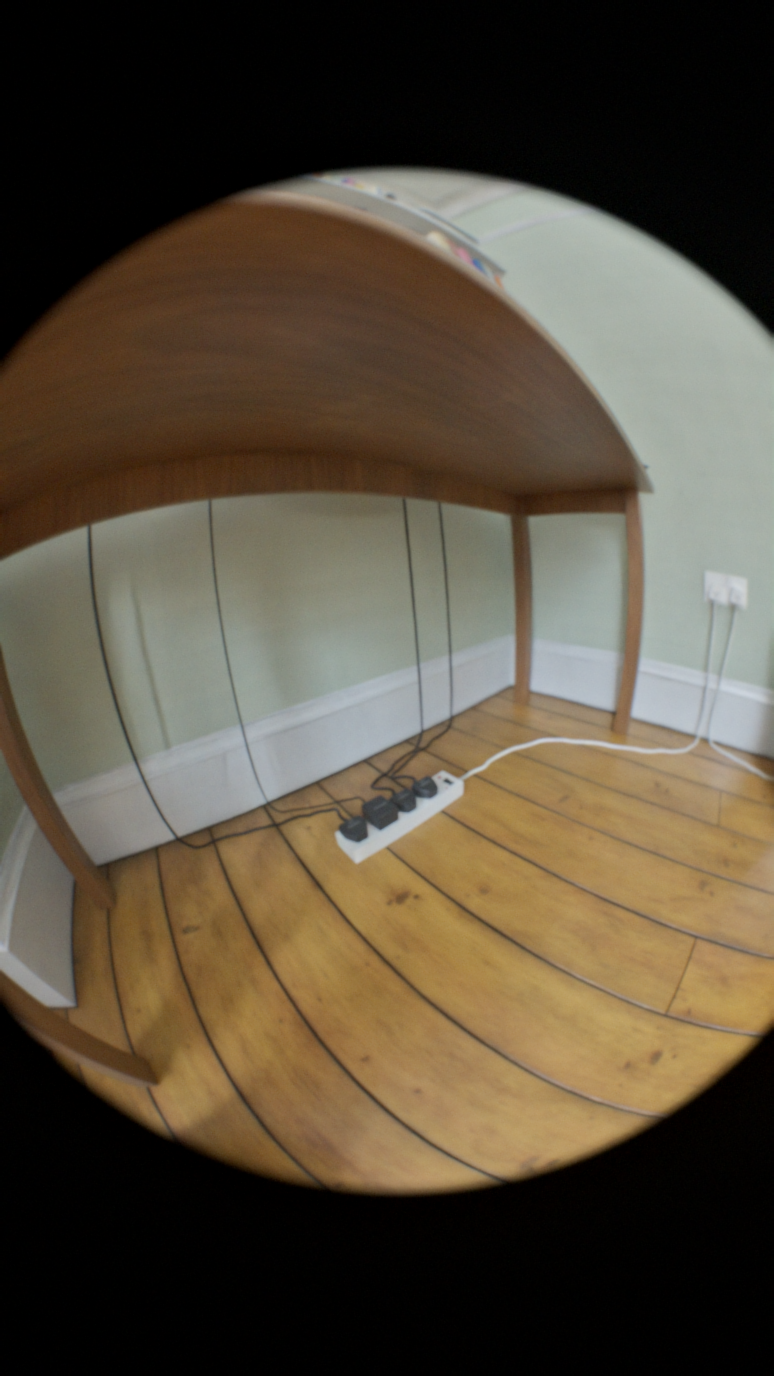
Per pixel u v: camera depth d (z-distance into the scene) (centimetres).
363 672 81.6
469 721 100.5
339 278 8.7
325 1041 20.5
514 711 103.7
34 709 32.1
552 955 29.5
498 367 21.5
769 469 26.9
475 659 106.0
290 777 71.3
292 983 28.7
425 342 18.0
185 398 18.8
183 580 50.0
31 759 25.1
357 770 80.4
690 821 43.0
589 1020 17.9
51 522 21.5
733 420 29.0
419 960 32.9
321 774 76.7
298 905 42.5
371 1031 22.4
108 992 16.1
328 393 26.5
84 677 39.8
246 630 60.7
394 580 81.8
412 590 77.4
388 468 56.0
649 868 37.6
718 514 48.3
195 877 45.4
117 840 44.5
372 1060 18.2
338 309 12.4
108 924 28.9
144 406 16.6
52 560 30.4
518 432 39.0
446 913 40.3
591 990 22.1
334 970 31.5
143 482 30.1
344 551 71.0
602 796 58.5
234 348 14.2
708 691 63.9
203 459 34.9
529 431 38.0
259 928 37.3
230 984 26.6
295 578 65.1
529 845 50.9
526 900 39.9
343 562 71.5
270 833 59.0
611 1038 13.9
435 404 31.4
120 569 41.1
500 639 116.3
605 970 24.2
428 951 34.2
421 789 62.3
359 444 44.3
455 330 15.8
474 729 95.3
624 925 29.7
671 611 70.6
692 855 35.5
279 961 32.0
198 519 48.7
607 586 85.8
